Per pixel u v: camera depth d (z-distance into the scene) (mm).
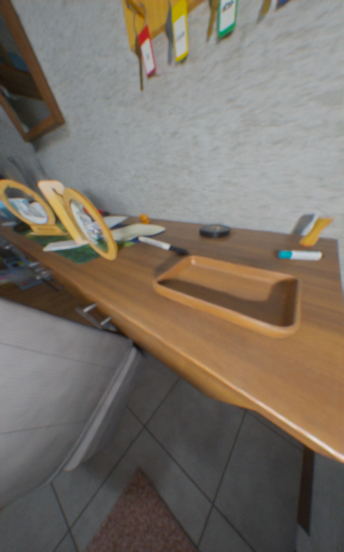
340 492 361
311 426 72
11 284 1483
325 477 407
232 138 253
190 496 446
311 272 179
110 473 490
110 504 443
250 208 313
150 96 276
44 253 280
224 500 438
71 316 1087
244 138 245
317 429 71
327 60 166
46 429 330
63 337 356
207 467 489
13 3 295
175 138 301
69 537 405
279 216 294
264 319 121
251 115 224
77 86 338
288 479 461
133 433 565
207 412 603
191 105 253
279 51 177
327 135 199
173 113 275
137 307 147
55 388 337
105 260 240
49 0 262
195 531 402
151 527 405
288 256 202
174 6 184
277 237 281
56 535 408
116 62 269
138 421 592
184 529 405
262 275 162
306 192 249
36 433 310
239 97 218
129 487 460
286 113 205
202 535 397
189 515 421
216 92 228
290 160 234
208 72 218
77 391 398
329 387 84
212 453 513
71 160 529
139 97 287
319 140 205
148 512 424
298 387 85
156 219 467
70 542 399
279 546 380
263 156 248
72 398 385
